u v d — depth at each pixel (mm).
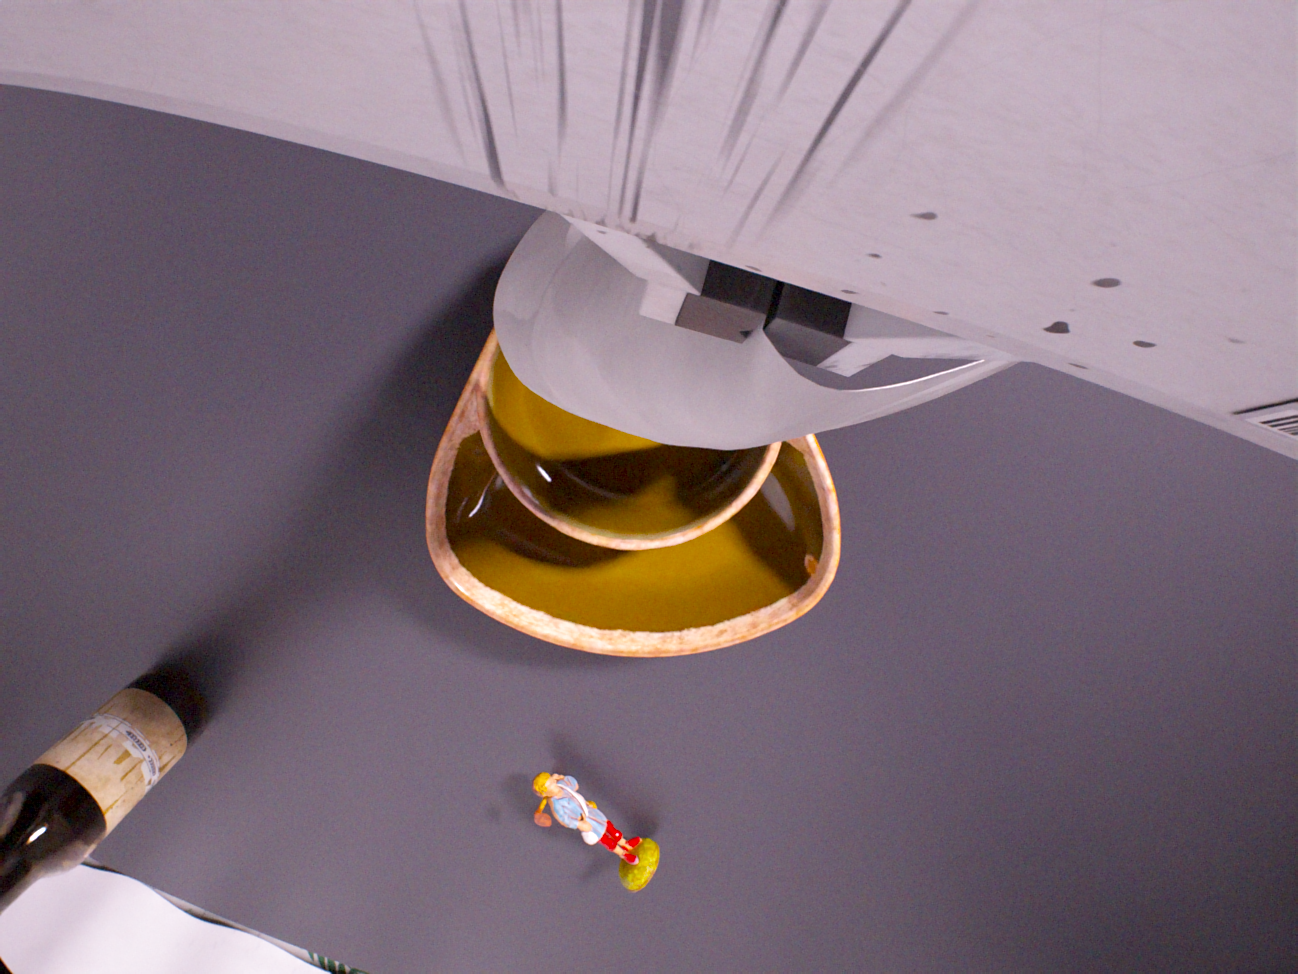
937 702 415
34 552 426
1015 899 463
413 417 380
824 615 402
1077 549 380
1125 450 361
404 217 347
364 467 391
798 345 87
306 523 404
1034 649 400
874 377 358
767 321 85
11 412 395
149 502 407
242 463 395
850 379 359
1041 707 412
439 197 343
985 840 447
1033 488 370
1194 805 431
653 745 437
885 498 377
